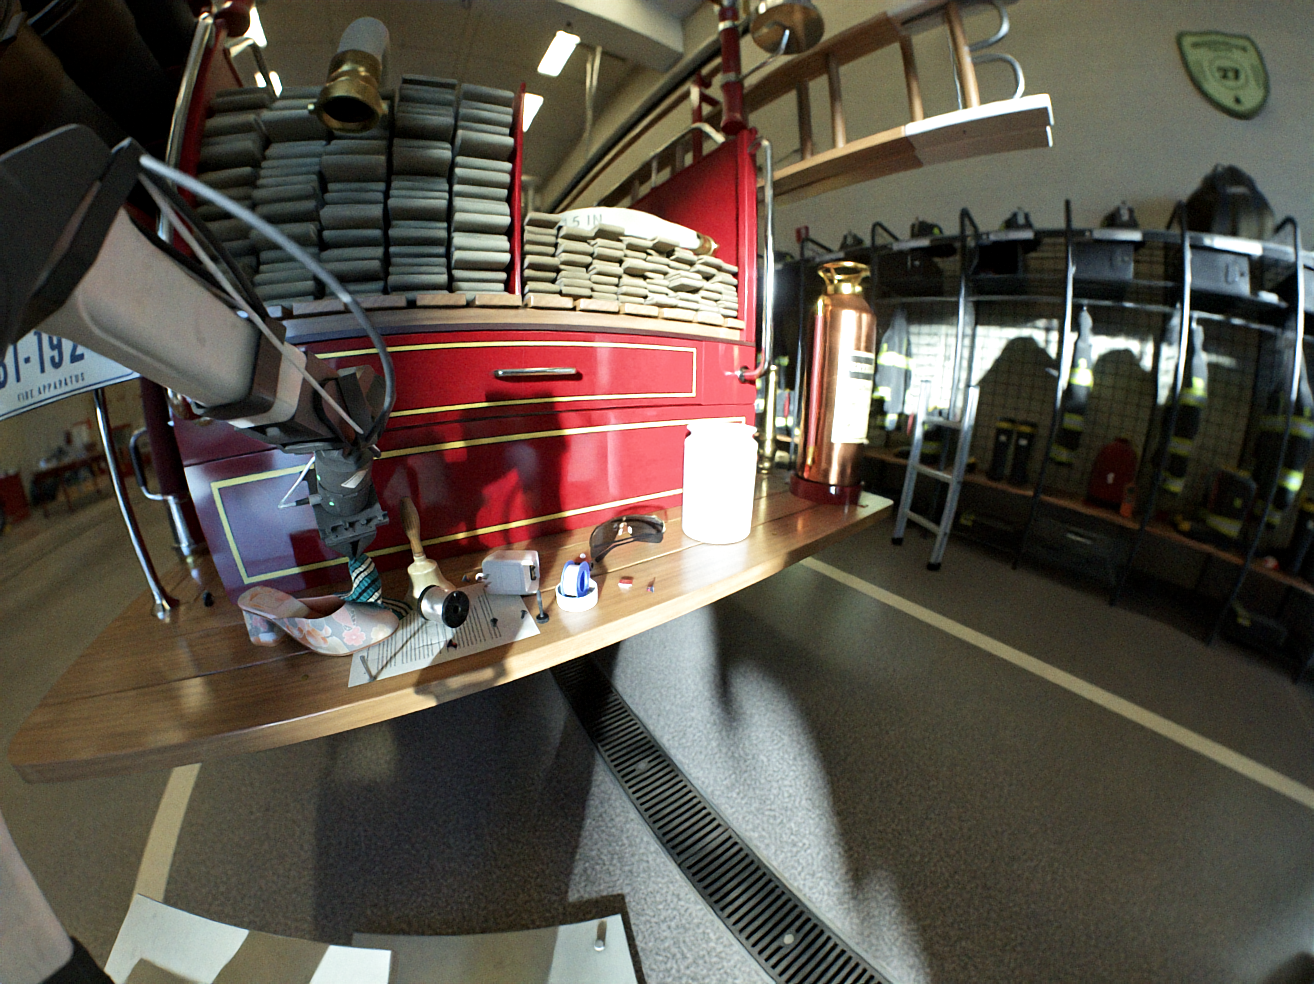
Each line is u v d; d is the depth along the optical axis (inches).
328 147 13.33
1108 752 21.57
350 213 15.76
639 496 32.29
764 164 26.00
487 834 23.89
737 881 20.96
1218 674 21.31
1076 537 51.07
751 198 30.21
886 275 76.63
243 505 15.68
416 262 20.72
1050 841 16.63
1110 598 45.49
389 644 15.41
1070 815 17.82
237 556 15.89
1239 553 24.20
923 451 80.77
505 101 18.59
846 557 73.55
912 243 67.64
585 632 17.48
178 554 19.49
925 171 70.96
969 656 41.87
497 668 15.18
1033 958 9.03
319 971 3.28
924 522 69.04
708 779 30.19
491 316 22.57
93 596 37.50
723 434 24.52
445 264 21.93
